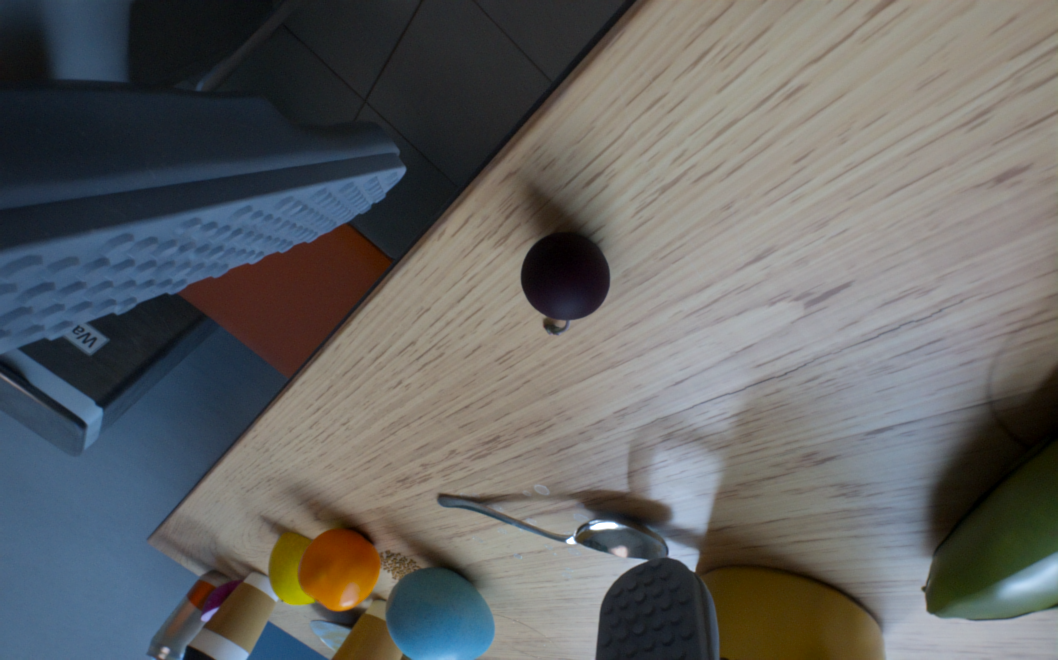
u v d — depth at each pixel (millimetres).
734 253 151
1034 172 113
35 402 1108
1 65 649
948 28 103
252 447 395
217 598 696
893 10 105
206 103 65
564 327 184
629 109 136
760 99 123
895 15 105
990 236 124
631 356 192
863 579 225
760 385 178
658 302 172
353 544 409
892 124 117
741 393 183
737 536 239
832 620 224
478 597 387
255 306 852
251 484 454
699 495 230
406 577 386
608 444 230
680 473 225
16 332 54
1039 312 131
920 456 172
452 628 363
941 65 107
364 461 337
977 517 158
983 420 155
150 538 817
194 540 699
